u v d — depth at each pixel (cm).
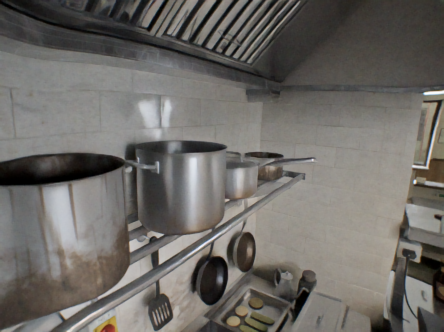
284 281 127.8
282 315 113.5
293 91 124.9
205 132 97.8
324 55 113.6
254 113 130.9
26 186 28.6
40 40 37.5
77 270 33.5
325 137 121.3
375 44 99.8
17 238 29.7
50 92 50.4
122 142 67.7
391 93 101.4
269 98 115.3
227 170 80.3
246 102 122.3
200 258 106.5
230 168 79.5
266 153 121.4
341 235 123.1
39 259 30.8
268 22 79.6
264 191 121.2
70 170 51.3
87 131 59.2
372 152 110.0
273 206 142.8
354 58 106.1
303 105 125.2
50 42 38.8
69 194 31.7
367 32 100.8
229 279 131.8
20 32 35.7
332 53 111.3
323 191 125.5
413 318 118.0
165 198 56.2
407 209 118.4
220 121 105.5
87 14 43.1
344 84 110.6
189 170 55.2
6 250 29.9
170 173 55.0
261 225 149.2
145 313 82.6
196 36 65.8
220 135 106.9
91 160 51.3
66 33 40.6
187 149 77.7
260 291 131.4
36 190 29.3
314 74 117.7
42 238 30.5
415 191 290.0
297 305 124.9
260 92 115.7
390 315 116.9
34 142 49.0
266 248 149.6
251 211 75.3
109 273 38.1
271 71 110.3
